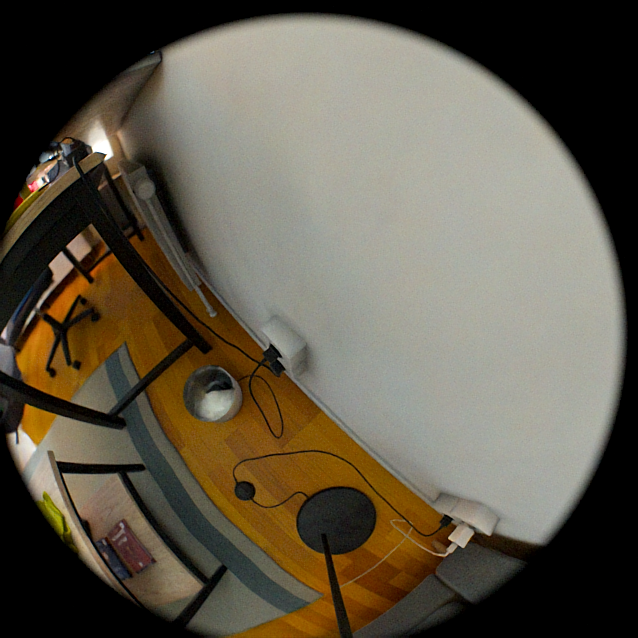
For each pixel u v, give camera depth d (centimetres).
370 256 13.7
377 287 15.2
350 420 51.4
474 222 6.8
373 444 50.8
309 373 50.4
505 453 12.5
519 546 15.6
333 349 29.6
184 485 51.7
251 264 32.2
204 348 72.8
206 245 47.7
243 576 36.5
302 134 9.7
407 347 16.8
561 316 5.1
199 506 48.6
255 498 52.5
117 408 52.8
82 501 37.1
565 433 6.0
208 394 58.5
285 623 24.8
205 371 63.2
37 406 22.3
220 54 5.6
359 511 48.7
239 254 33.4
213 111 11.9
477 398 13.0
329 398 52.2
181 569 26.8
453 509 26.6
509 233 5.7
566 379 5.6
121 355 73.1
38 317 85.6
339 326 23.9
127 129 37.7
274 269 27.0
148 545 28.8
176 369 72.3
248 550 42.3
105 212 19.8
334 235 14.9
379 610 27.0
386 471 56.7
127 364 71.3
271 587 34.7
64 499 13.8
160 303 46.3
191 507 48.1
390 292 14.5
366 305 17.7
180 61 6.6
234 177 18.5
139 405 63.6
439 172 6.5
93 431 55.3
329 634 20.9
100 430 56.3
